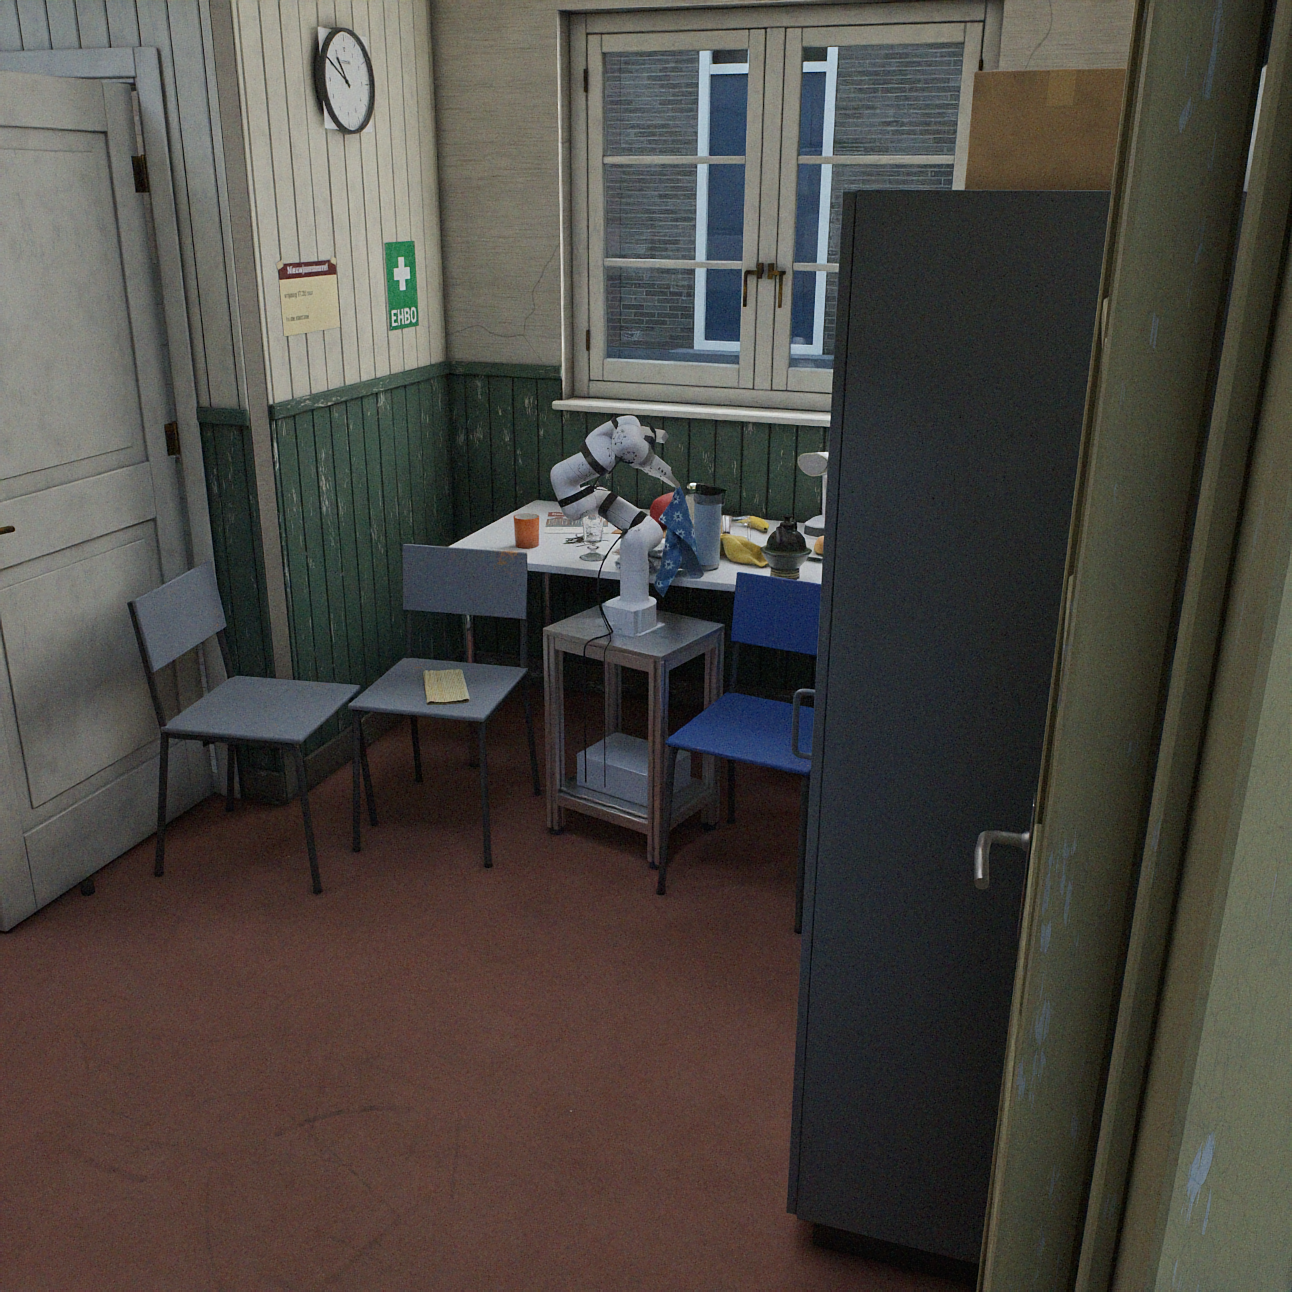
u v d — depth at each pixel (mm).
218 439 3572
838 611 1881
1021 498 1745
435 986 3028
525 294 4406
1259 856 383
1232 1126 414
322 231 3753
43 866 3318
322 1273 2222
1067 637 1039
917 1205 2177
